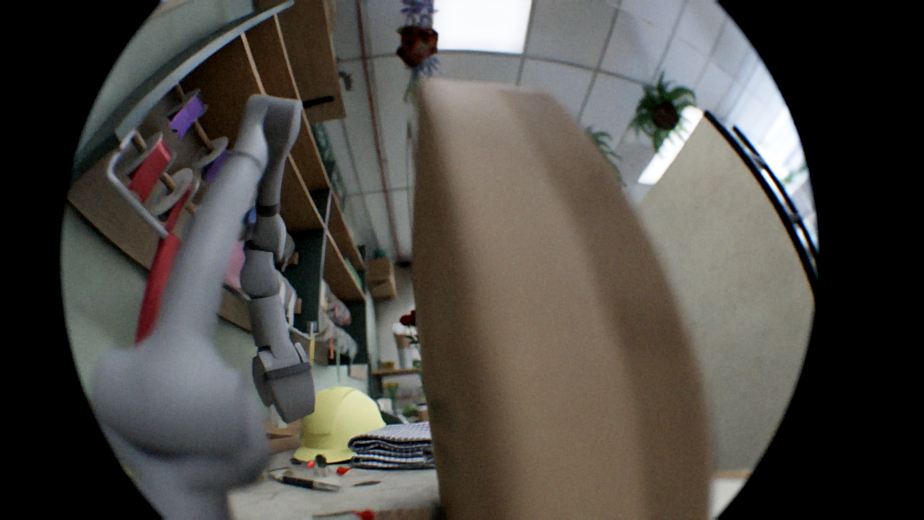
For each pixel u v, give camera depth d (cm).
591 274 8.7
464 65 142.4
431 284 14.7
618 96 161.2
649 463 5.4
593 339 7.5
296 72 87.5
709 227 75.4
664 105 134.9
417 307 30.0
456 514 11.7
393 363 262.2
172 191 28.8
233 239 17.8
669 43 108.6
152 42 21.0
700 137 70.2
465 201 9.6
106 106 16.0
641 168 237.5
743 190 54.8
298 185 69.8
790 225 35.0
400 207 258.6
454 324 8.2
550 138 12.8
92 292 17.8
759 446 33.1
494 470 5.6
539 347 7.3
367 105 159.3
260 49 46.8
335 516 17.9
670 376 6.9
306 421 48.4
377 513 16.6
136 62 19.2
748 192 52.5
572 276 8.6
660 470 5.2
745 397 49.4
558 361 7.1
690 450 5.3
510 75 150.3
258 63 50.1
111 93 16.1
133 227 28.0
